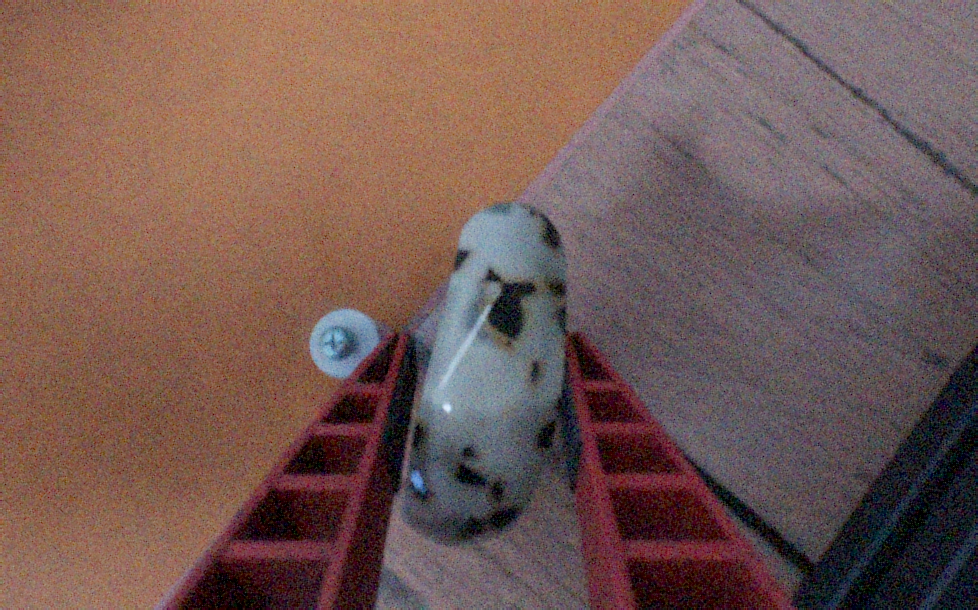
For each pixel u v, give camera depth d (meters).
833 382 0.180
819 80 0.194
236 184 0.183
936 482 0.161
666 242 0.185
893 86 0.195
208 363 0.175
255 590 0.066
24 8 0.190
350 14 0.193
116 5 0.191
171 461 0.171
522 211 0.096
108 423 0.172
